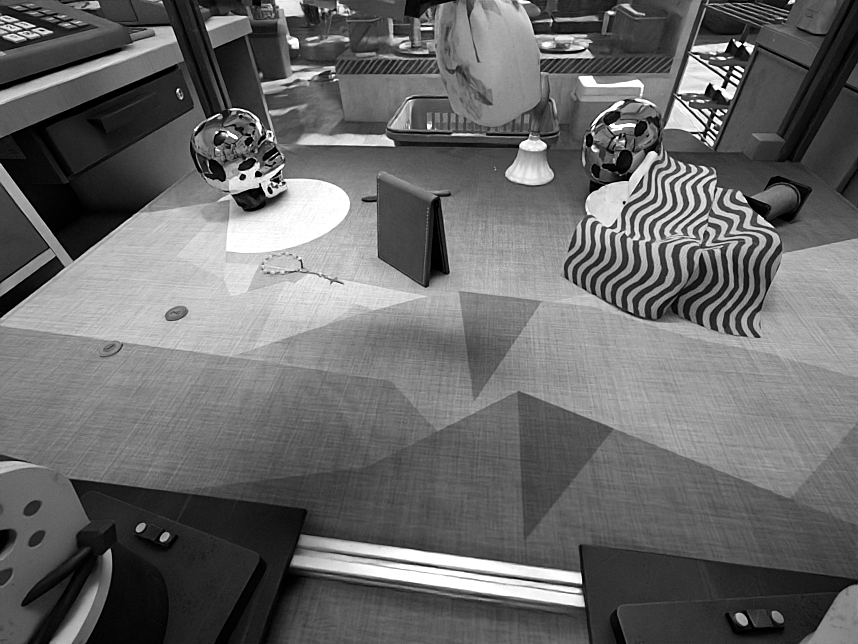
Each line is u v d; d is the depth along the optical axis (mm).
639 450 345
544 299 488
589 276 487
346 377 412
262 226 632
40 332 474
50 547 172
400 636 259
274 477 338
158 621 226
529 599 254
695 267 417
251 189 630
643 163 544
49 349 454
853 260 523
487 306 482
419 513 313
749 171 715
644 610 231
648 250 433
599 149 564
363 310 484
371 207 664
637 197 542
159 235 622
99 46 784
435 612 268
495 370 412
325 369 420
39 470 164
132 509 281
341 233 610
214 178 592
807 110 681
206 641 227
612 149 554
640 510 310
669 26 2808
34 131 658
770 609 229
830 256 531
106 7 1037
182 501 299
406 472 337
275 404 391
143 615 215
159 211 678
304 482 334
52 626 172
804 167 719
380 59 2932
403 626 263
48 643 172
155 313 492
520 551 292
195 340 457
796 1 1105
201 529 285
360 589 278
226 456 353
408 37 3504
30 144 666
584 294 492
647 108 555
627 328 449
